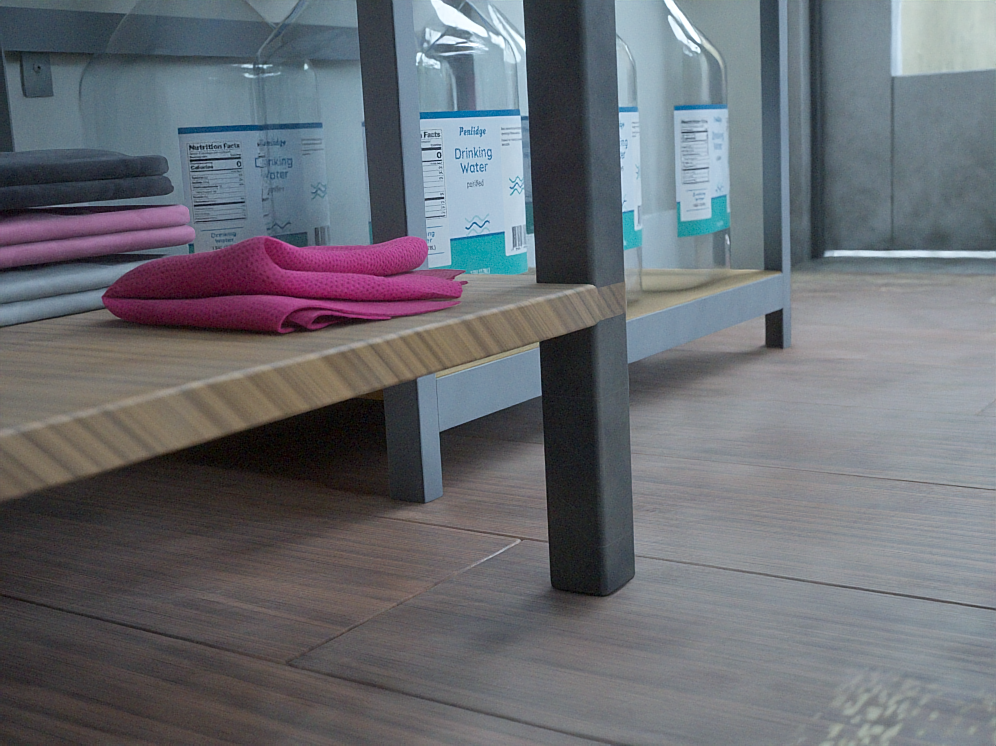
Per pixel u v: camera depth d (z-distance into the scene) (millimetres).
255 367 392
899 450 810
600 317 562
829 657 505
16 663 543
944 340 1189
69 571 660
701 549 641
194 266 482
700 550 640
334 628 563
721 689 482
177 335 468
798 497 720
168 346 443
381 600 594
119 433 349
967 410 908
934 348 1151
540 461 829
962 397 950
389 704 484
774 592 578
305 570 642
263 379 393
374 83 714
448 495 762
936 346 1161
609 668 506
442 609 579
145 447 357
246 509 756
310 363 410
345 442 911
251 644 550
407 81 712
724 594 579
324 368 416
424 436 743
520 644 534
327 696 494
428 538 683
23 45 924
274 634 560
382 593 604
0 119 897
